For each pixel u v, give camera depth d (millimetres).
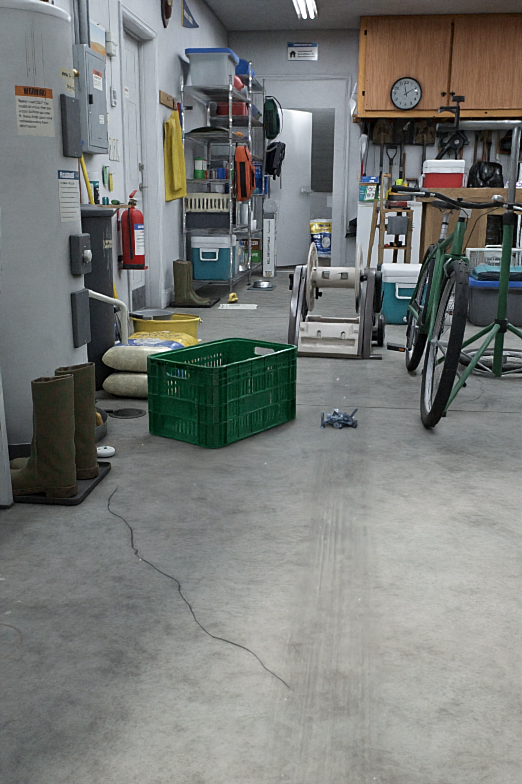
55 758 1272
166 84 6275
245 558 1981
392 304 5630
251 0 7595
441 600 1781
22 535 2106
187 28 6949
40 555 1990
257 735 1330
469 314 5830
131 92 5717
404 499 2377
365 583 1857
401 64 8245
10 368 2678
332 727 1352
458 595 1804
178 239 6897
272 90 9095
